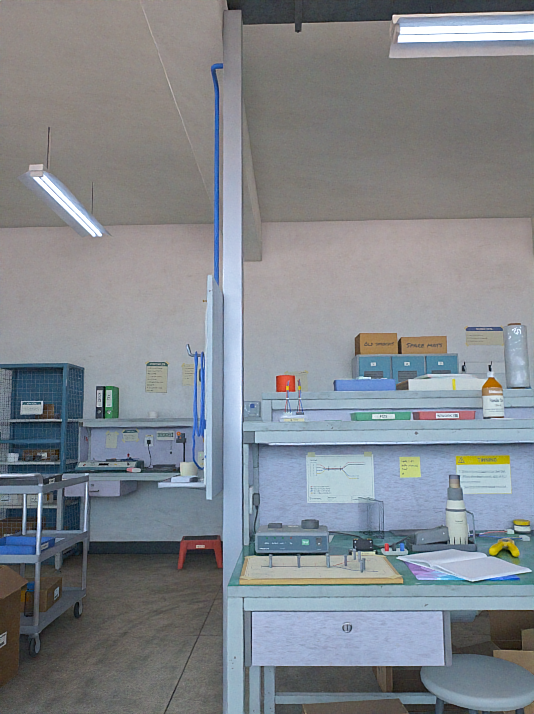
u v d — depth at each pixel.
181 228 5.893
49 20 2.937
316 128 4.036
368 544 1.756
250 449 2.059
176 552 5.480
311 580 1.431
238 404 2.240
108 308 5.810
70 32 3.029
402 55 2.581
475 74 3.428
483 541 1.936
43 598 3.279
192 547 4.925
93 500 5.575
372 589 1.415
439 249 5.790
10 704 2.487
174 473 4.860
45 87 3.515
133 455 5.564
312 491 2.181
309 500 2.177
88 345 5.768
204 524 5.517
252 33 3.054
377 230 5.832
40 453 5.456
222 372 2.248
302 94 3.621
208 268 5.832
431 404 2.295
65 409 5.225
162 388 5.691
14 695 2.572
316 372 5.669
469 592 1.408
